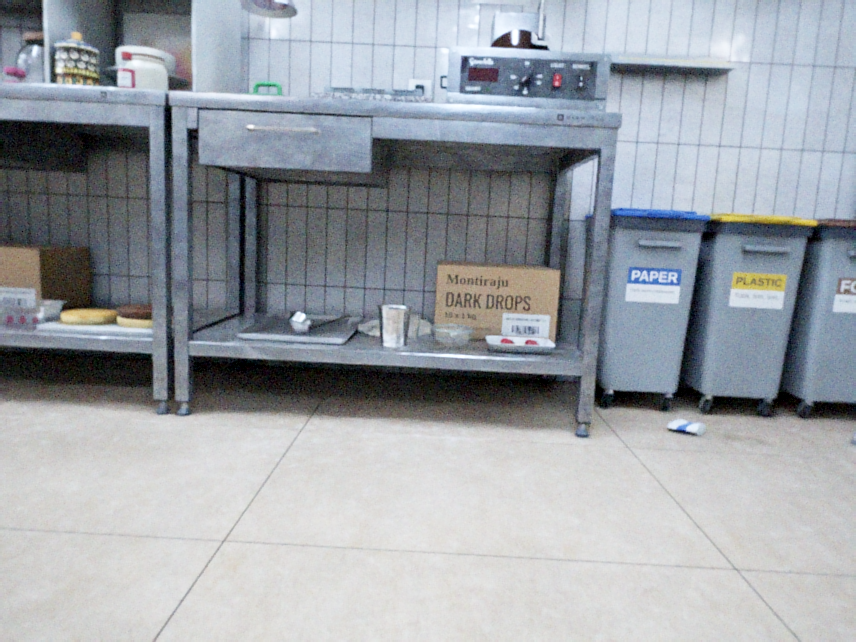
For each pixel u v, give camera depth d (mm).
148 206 2369
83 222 2382
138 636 826
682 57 2247
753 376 2021
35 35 2056
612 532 1192
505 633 872
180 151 1659
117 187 2360
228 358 2451
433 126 1640
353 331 1960
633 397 2249
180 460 1440
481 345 1912
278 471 1405
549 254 2327
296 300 2412
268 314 2343
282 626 862
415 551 1085
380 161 1919
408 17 2254
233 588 946
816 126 2286
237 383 2161
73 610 874
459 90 1713
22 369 2202
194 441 1569
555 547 1123
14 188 2367
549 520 1229
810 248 2020
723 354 2010
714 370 2020
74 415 1725
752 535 1209
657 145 2306
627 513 1279
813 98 2272
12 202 2375
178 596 919
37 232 2390
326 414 1854
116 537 1079
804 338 2042
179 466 1405
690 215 1925
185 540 1081
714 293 1987
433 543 1114
